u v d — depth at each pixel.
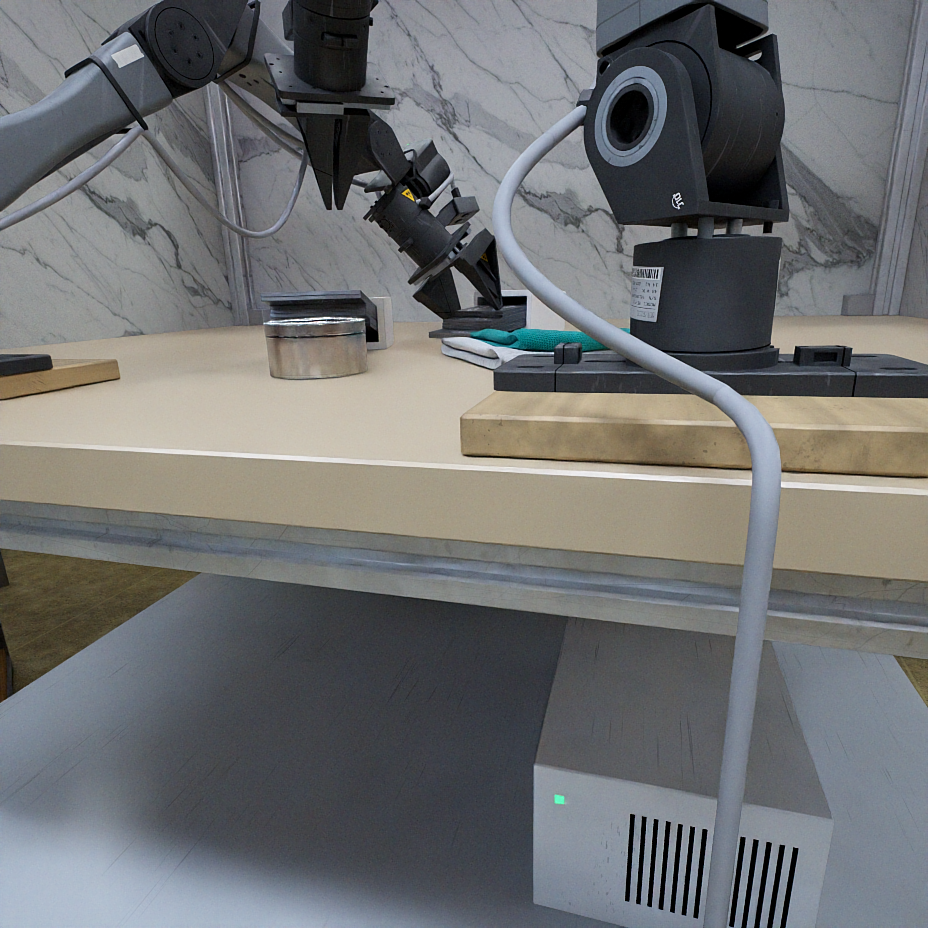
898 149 0.978
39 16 0.932
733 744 0.183
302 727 0.845
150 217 1.159
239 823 0.694
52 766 0.789
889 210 1.002
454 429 0.290
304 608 1.166
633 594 0.237
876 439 0.198
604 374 0.271
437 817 0.694
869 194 1.034
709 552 0.212
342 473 0.245
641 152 0.252
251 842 0.670
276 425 0.311
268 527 0.276
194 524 0.288
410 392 0.400
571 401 0.256
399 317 1.334
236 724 0.856
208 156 1.302
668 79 0.237
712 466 0.216
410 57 1.178
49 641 1.502
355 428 0.298
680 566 0.227
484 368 0.510
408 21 1.161
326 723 0.852
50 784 0.759
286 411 0.348
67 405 0.391
